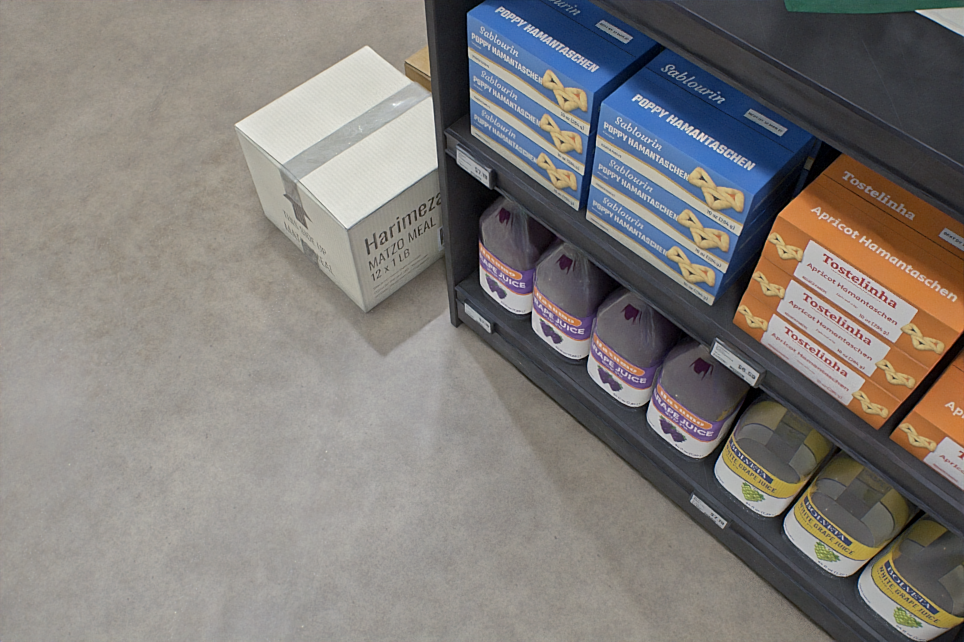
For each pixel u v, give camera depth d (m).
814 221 0.831
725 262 0.944
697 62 0.763
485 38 1.006
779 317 0.931
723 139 0.890
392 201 1.445
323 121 1.534
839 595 1.193
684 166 0.892
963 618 1.040
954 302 0.779
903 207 0.838
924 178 0.671
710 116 0.907
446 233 1.368
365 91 1.573
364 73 1.599
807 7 0.742
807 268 0.851
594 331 1.270
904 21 0.732
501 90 1.048
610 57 0.958
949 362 0.968
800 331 0.919
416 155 1.488
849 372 0.900
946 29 0.726
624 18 0.795
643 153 0.925
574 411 1.434
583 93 0.941
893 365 0.846
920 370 0.824
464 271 1.474
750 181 0.859
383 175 1.465
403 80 1.587
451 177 1.262
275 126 1.529
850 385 0.911
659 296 1.043
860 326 0.847
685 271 1.004
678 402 1.200
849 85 0.692
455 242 1.389
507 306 1.420
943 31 0.724
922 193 0.679
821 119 0.708
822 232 0.824
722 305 1.013
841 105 0.681
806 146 0.893
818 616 1.248
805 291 0.875
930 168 0.662
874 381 0.881
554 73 0.955
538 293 1.310
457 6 1.038
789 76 0.700
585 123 0.971
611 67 0.949
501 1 1.011
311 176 1.465
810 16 0.737
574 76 0.943
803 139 0.887
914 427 0.880
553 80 0.963
